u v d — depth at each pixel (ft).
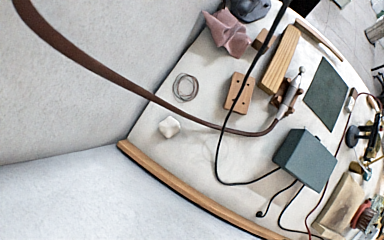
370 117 1.093
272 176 1.209
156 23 0.759
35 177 0.398
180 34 1.095
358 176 1.078
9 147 0.300
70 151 0.717
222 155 1.258
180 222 0.821
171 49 1.140
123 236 0.488
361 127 1.055
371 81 3.625
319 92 1.186
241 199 1.223
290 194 1.180
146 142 1.315
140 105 1.292
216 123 1.274
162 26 0.828
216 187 1.248
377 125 0.743
